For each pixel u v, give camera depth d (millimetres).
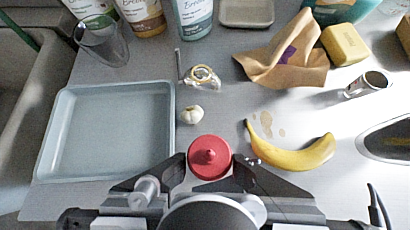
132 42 447
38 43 542
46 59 477
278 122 349
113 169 331
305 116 350
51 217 313
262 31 435
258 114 357
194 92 384
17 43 546
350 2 359
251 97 372
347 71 380
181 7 342
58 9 534
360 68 381
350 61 361
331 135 313
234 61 407
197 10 360
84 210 103
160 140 347
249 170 143
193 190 233
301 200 101
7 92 833
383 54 390
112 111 376
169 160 161
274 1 469
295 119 349
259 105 364
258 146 309
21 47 562
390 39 402
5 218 1148
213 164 164
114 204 100
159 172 136
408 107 344
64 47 534
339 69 383
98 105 384
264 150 302
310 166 286
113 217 96
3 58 618
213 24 453
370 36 409
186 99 379
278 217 93
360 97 342
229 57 412
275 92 373
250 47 419
